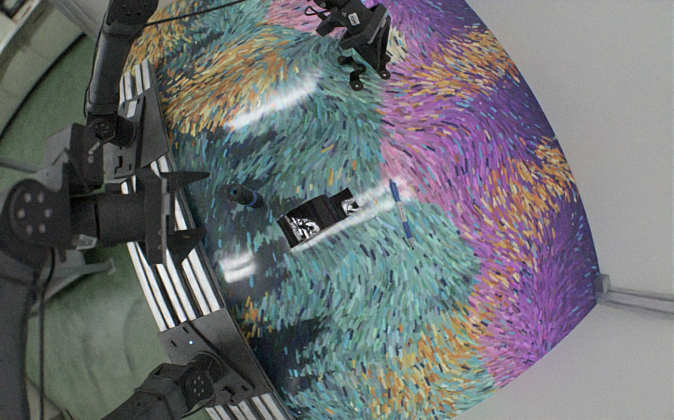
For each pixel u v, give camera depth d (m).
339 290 0.479
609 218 0.410
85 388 1.158
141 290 1.246
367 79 0.518
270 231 0.490
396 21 0.535
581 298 0.468
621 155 0.329
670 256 0.231
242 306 0.476
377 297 0.477
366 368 0.463
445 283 0.478
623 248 0.378
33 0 0.650
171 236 0.315
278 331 0.471
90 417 1.124
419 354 0.465
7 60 0.832
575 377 0.326
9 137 1.381
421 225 0.489
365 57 0.487
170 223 0.255
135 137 0.452
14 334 0.076
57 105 1.384
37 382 1.124
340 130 0.507
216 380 0.383
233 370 0.410
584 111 0.389
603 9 0.211
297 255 0.485
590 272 0.474
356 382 0.460
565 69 0.386
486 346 0.464
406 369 0.462
